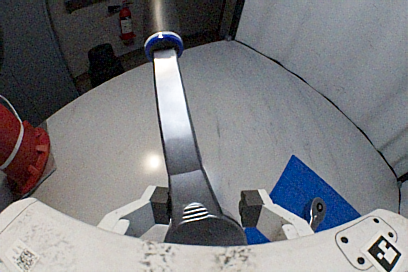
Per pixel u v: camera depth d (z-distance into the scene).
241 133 0.392
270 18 0.564
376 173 0.388
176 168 0.081
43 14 0.417
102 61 1.175
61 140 0.295
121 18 1.170
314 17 0.422
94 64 1.161
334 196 0.314
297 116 0.471
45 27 0.500
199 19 2.072
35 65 0.607
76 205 0.225
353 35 0.345
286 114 0.465
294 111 0.483
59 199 0.219
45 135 0.271
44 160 0.237
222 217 0.076
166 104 0.088
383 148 0.449
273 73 0.610
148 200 0.072
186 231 0.072
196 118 0.398
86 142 0.309
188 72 0.512
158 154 0.326
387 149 0.434
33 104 0.752
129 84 0.441
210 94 0.459
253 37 0.704
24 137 0.192
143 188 0.279
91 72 1.221
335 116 0.527
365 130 0.512
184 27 2.010
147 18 0.096
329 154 0.400
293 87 0.576
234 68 0.573
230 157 0.348
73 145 0.296
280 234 0.054
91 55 1.081
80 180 0.257
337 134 0.463
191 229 0.070
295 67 0.635
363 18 0.267
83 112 0.355
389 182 0.371
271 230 0.066
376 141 0.465
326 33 0.438
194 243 0.072
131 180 0.283
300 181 0.330
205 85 0.481
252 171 0.335
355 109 0.503
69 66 1.157
